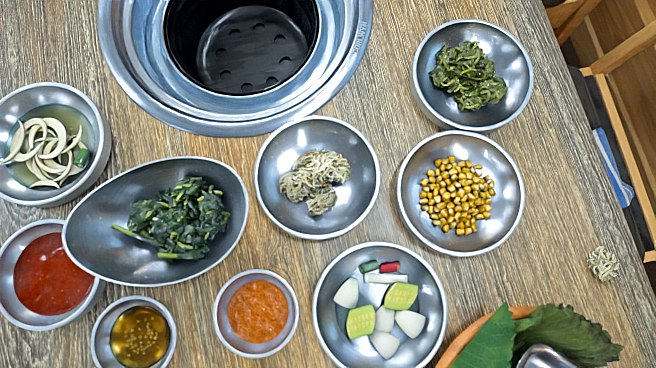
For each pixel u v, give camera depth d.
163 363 0.407
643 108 1.098
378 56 0.490
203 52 0.625
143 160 0.464
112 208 0.429
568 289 0.439
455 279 0.441
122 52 0.492
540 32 0.497
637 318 0.434
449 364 0.395
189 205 0.424
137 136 0.470
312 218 0.446
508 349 0.388
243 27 0.634
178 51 0.563
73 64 0.486
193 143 0.468
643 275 0.442
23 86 0.481
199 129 0.468
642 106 1.100
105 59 0.485
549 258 0.445
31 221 0.451
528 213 0.455
